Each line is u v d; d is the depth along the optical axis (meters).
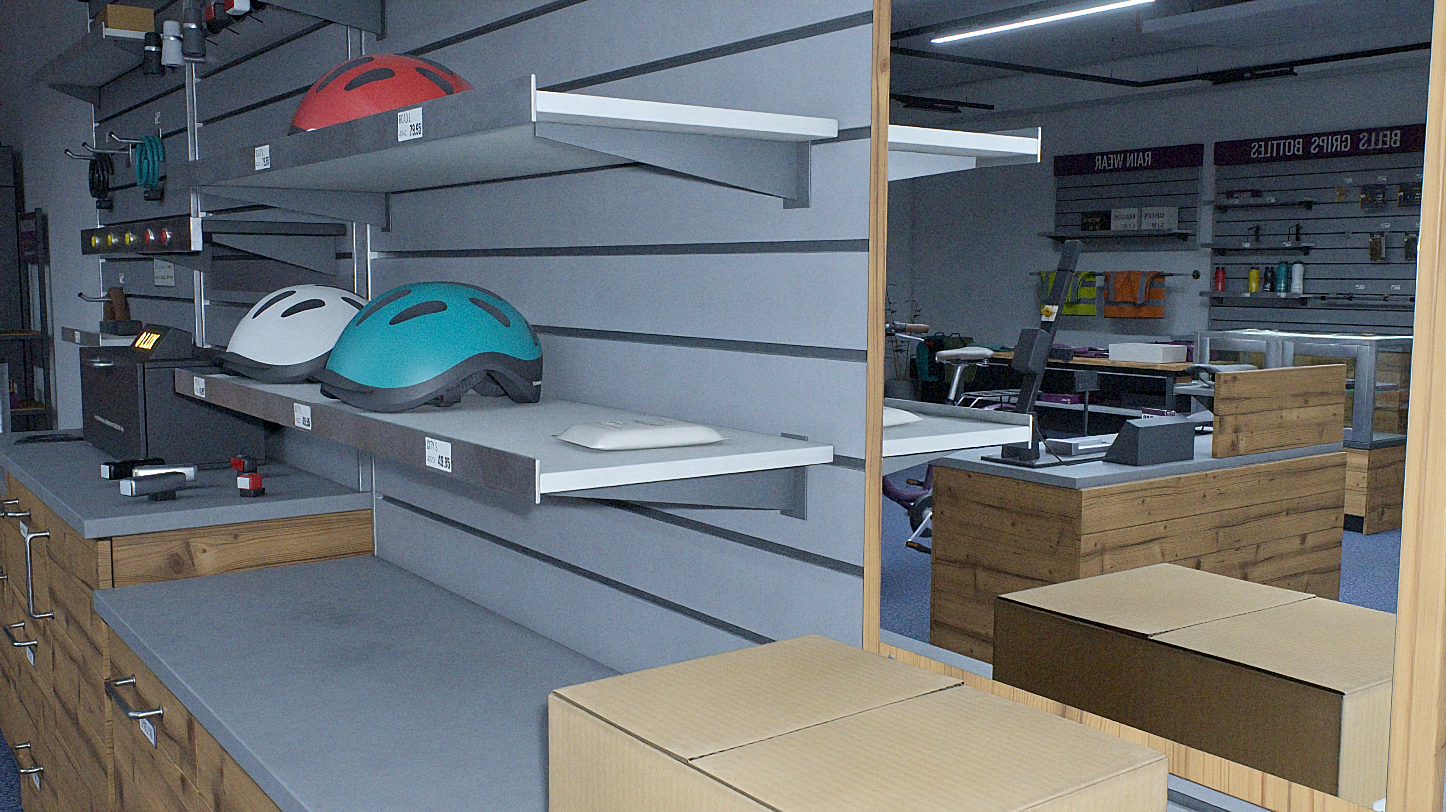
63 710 2.347
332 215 2.021
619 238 1.505
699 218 1.373
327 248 2.261
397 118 1.215
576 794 0.882
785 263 1.260
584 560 1.616
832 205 1.199
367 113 1.541
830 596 1.233
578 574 1.637
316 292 1.890
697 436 1.196
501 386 1.662
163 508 2.076
